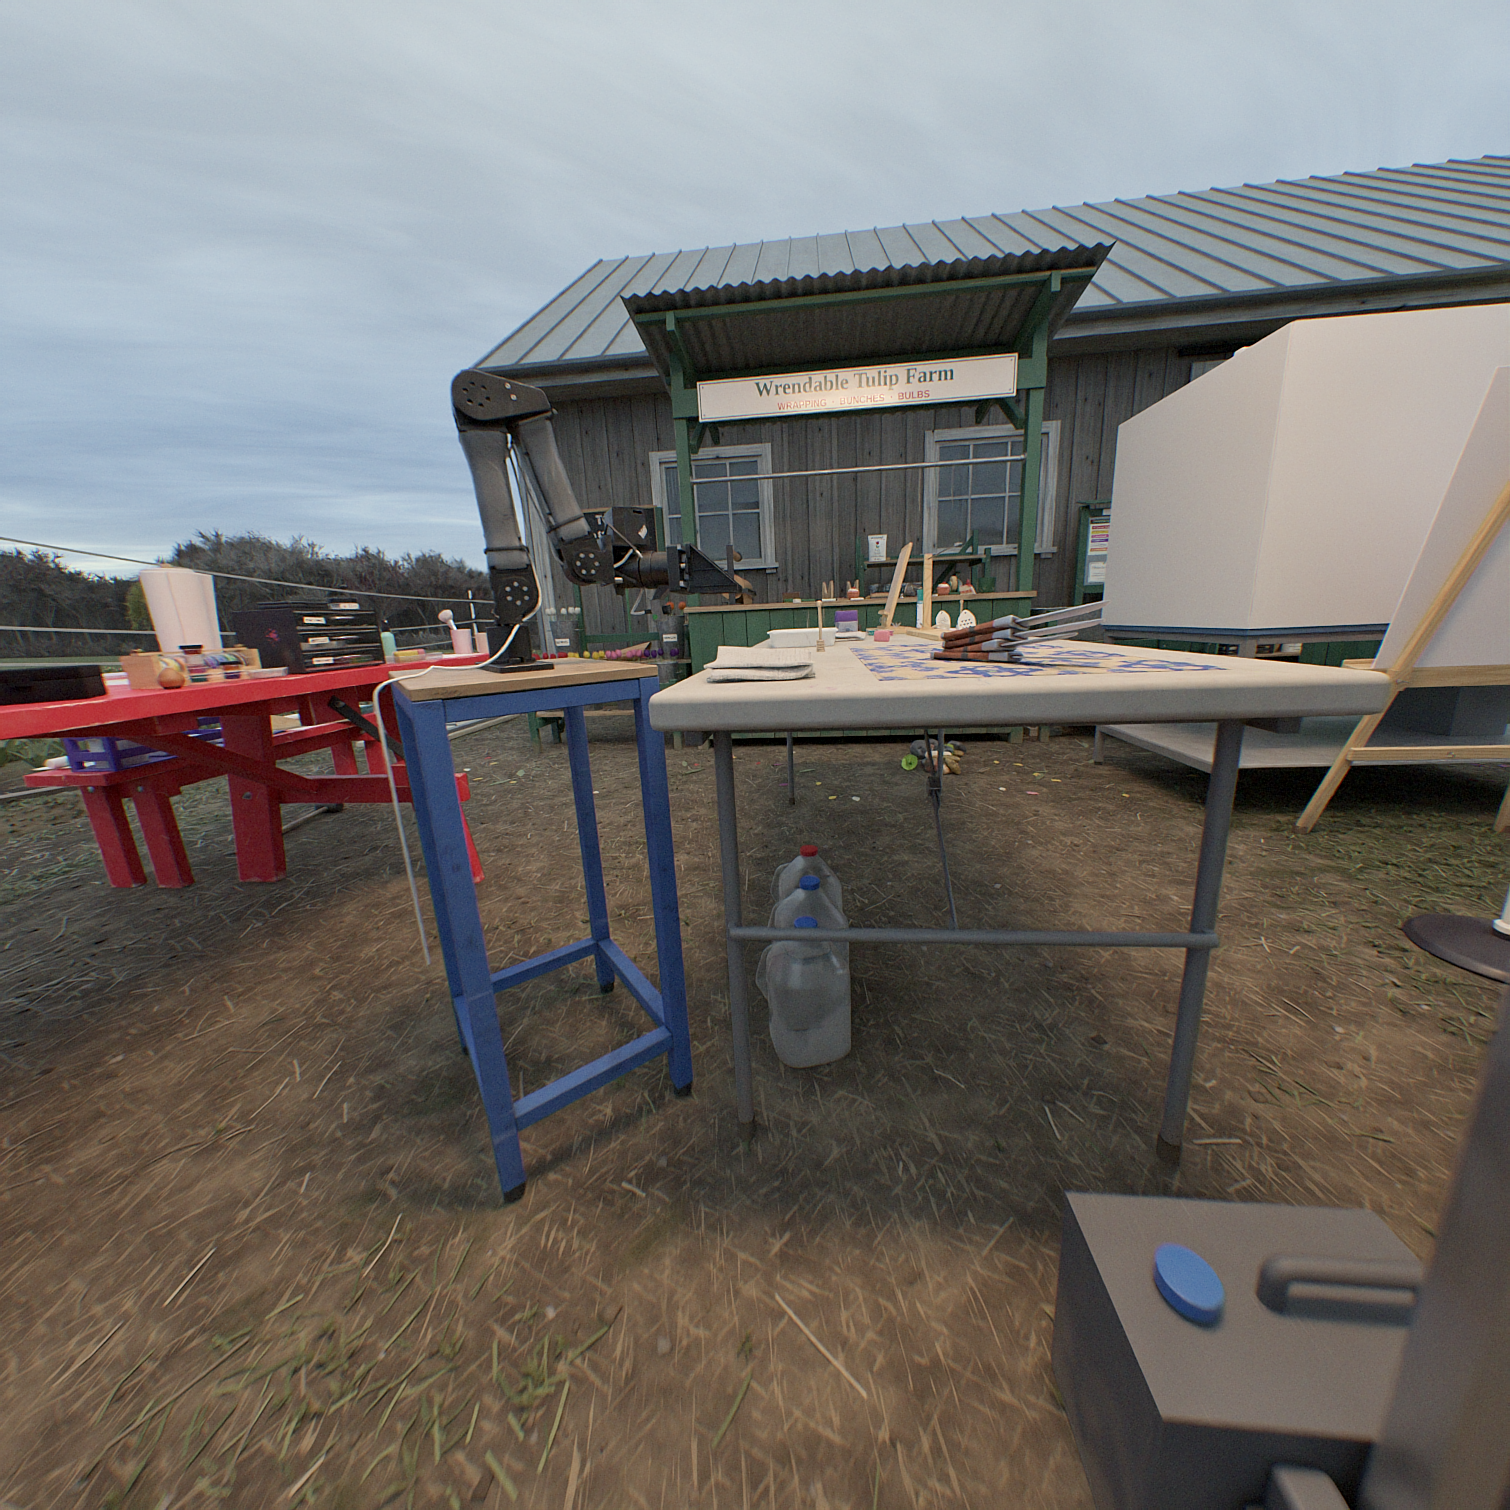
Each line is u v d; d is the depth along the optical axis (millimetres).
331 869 1960
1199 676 567
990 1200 768
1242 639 1845
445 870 672
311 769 3463
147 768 1772
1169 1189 772
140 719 947
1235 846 1823
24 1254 755
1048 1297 658
